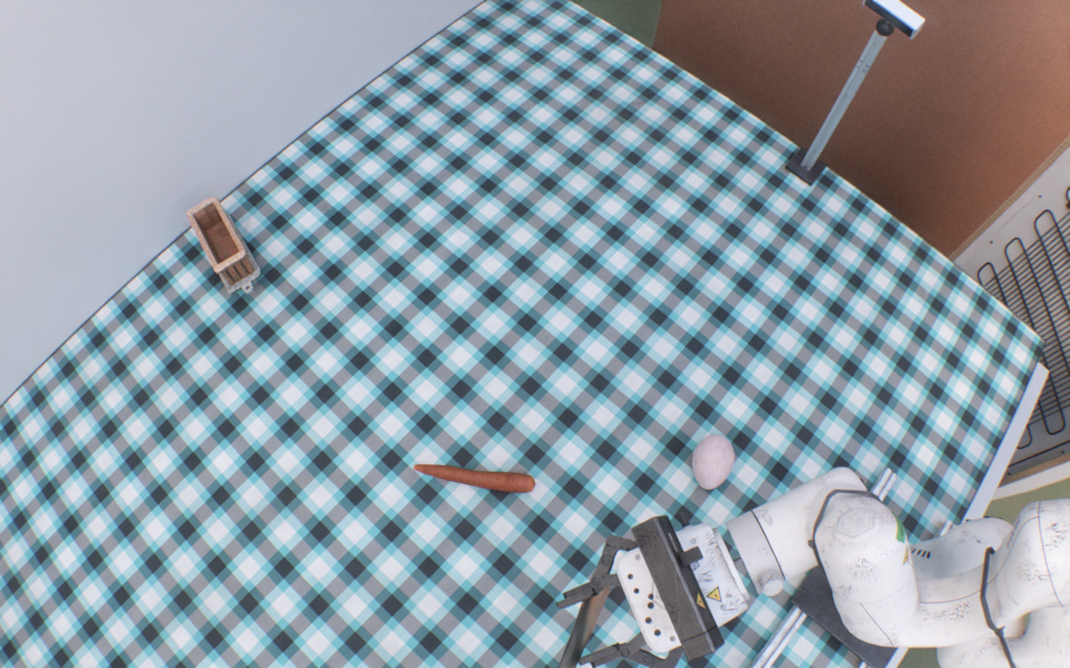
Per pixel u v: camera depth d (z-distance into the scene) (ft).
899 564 1.602
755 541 1.908
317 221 3.745
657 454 3.229
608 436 3.265
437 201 3.802
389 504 3.118
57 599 2.855
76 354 3.396
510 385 3.366
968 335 3.500
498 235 3.714
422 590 2.958
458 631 2.886
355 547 3.031
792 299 3.577
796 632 2.874
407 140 3.980
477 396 3.341
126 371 3.362
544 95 4.135
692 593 1.759
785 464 3.207
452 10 4.319
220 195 3.778
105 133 2.857
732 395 3.353
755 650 2.845
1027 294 4.092
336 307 3.528
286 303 3.535
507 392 3.351
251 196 3.815
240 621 2.870
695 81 4.213
